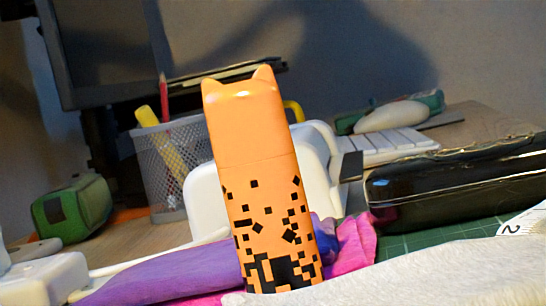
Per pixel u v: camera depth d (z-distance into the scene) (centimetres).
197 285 54.5
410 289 38.1
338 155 109.9
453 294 35.7
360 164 95.5
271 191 50.5
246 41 209.4
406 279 39.9
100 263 97.6
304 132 100.7
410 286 38.5
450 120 160.5
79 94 119.0
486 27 206.1
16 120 159.7
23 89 166.1
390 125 166.6
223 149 50.8
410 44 207.3
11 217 148.6
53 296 66.4
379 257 58.6
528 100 206.5
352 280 41.2
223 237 83.5
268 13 208.7
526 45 205.8
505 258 39.5
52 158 172.2
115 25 144.0
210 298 54.8
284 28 208.7
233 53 209.7
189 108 186.9
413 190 63.0
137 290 54.8
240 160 50.6
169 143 115.7
